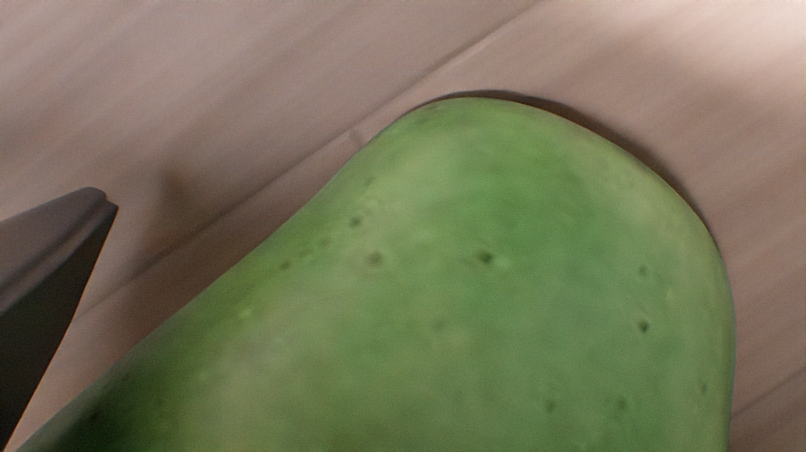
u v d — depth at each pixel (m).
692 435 0.082
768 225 0.102
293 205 0.097
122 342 0.099
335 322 0.077
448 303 0.077
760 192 0.101
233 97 0.094
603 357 0.078
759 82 0.098
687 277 0.084
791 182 0.101
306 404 0.074
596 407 0.077
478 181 0.081
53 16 0.091
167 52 0.092
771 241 0.102
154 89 0.093
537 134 0.084
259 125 0.095
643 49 0.096
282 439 0.072
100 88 0.093
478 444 0.073
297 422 0.073
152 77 0.093
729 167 0.100
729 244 0.102
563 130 0.086
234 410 0.074
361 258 0.080
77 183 0.095
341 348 0.076
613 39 0.096
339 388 0.074
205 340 0.080
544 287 0.078
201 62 0.093
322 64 0.094
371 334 0.076
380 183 0.084
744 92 0.098
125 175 0.095
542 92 0.096
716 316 0.086
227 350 0.078
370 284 0.078
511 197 0.081
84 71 0.092
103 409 0.079
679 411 0.082
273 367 0.076
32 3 0.090
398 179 0.083
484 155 0.083
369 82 0.095
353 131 0.096
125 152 0.094
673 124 0.098
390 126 0.090
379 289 0.078
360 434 0.072
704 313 0.085
